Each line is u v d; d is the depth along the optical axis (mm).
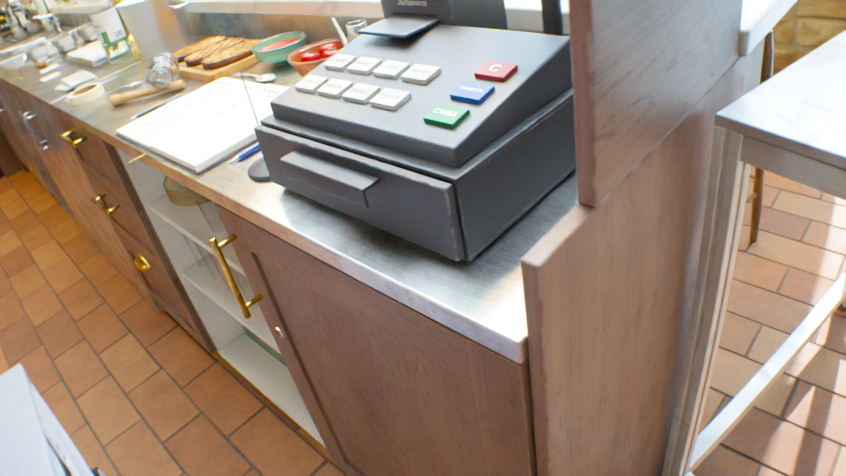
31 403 819
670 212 663
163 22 1559
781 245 1786
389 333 695
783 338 1483
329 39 1295
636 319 681
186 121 1124
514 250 620
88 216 2197
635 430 854
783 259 1732
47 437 995
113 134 1199
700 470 1234
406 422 845
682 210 698
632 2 448
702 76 624
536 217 662
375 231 697
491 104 597
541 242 477
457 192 564
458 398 678
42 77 1951
